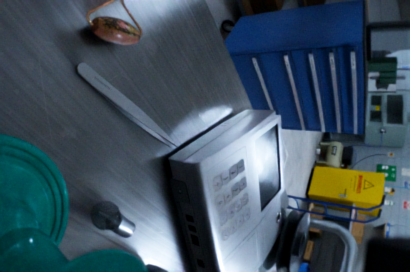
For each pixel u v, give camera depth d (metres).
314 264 3.899
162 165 0.260
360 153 4.805
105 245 0.207
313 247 3.753
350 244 0.582
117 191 0.215
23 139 0.150
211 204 0.260
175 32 0.261
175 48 0.263
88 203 0.193
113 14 0.198
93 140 0.194
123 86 0.214
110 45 0.199
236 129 0.308
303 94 1.490
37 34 0.151
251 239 0.332
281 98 1.594
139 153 0.234
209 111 0.322
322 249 3.999
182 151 0.270
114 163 0.212
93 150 0.194
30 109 0.153
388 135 4.396
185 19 0.272
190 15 0.278
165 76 0.254
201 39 0.298
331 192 4.083
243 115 0.357
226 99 0.354
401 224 3.653
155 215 0.255
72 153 0.180
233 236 0.299
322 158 5.110
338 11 1.312
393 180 4.164
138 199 0.236
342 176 4.174
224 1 1.809
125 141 0.220
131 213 0.229
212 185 0.258
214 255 0.279
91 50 0.186
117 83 0.209
